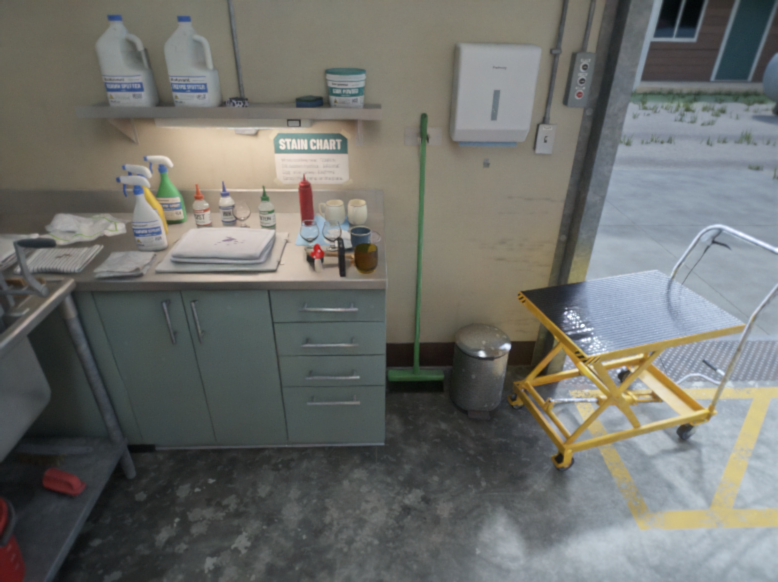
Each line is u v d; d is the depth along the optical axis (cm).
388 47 180.1
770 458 208.3
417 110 191.8
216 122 175.4
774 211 465.7
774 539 176.4
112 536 173.7
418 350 231.2
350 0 172.1
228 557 167.8
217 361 177.2
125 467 190.1
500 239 221.6
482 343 212.4
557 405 234.2
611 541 174.8
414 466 202.0
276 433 196.8
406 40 179.1
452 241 221.2
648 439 216.5
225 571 163.6
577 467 202.7
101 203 203.0
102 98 185.1
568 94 186.5
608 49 182.7
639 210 462.9
